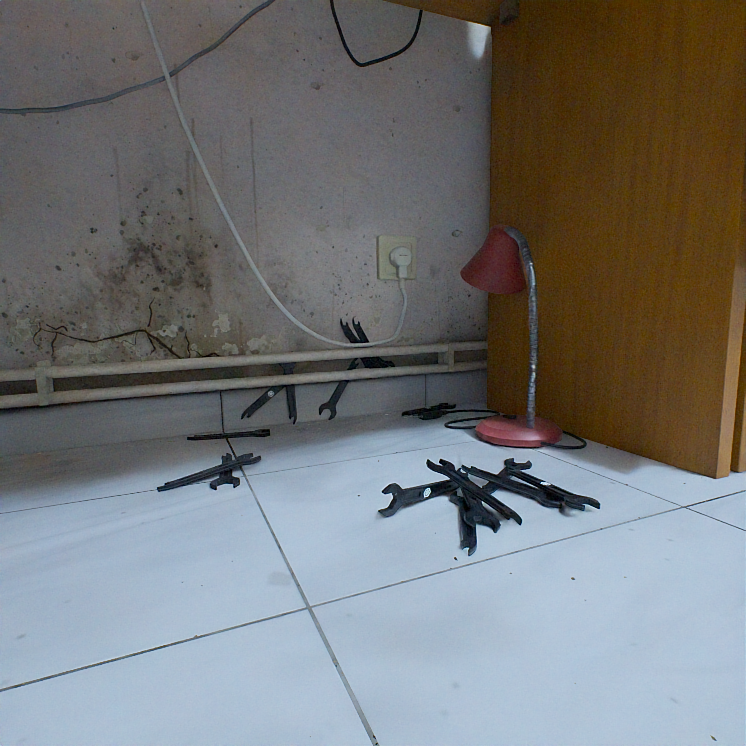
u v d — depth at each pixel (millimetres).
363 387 942
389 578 385
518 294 875
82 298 748
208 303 820
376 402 957
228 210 814
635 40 631
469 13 860
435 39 919
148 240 773
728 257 548
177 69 733
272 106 820
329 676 285
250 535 462
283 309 836
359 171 894
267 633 324
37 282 722
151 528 481
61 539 461
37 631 330
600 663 291
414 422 885
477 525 473
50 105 702
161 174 768
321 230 880
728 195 543
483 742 241
